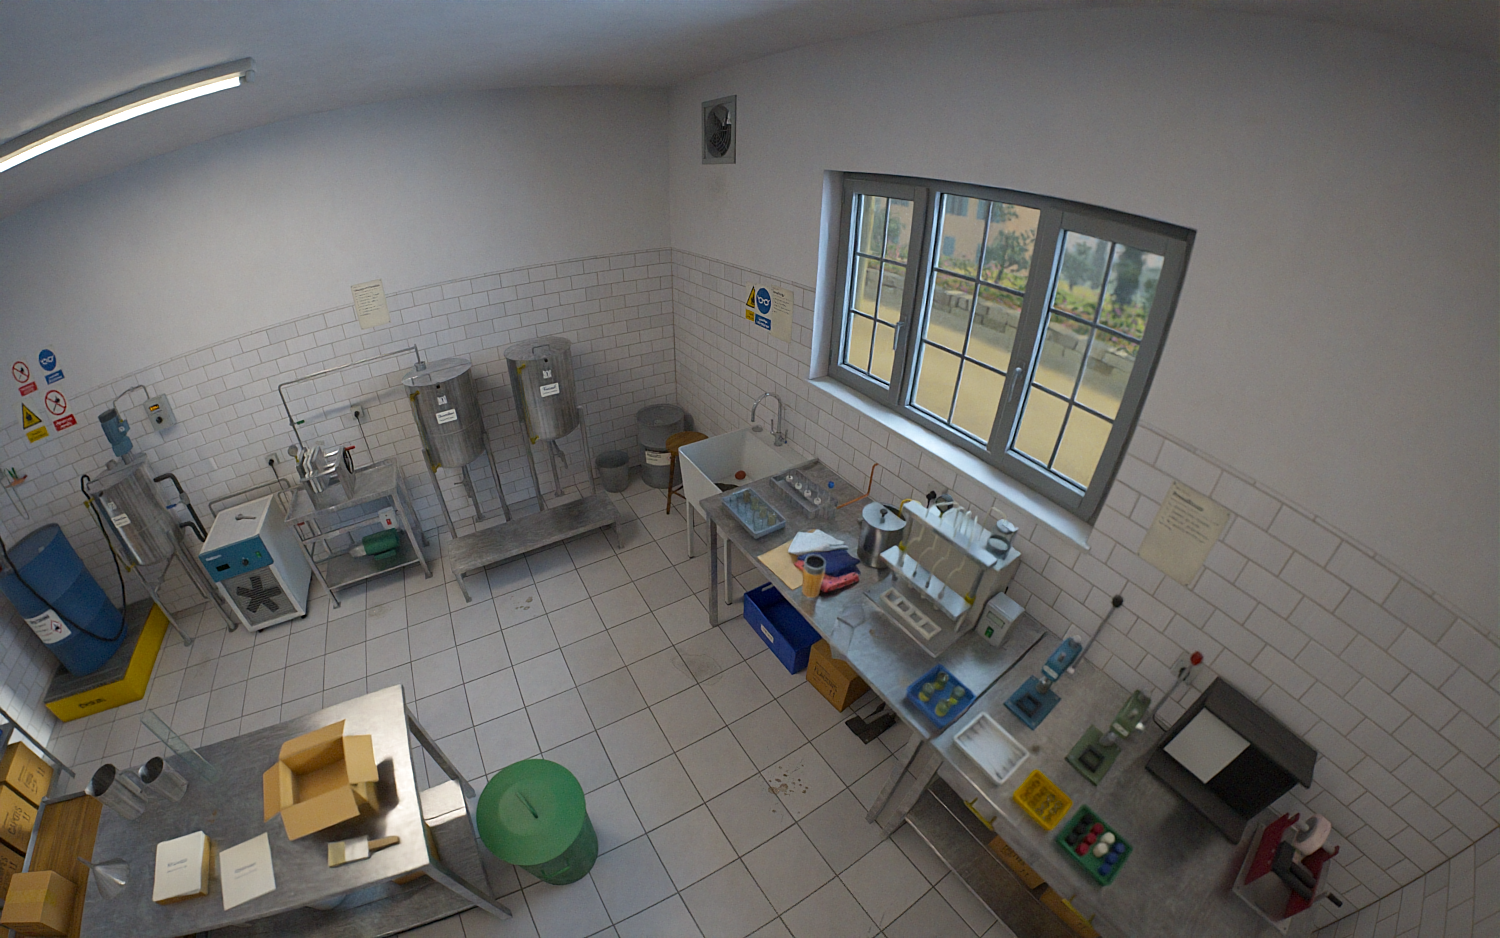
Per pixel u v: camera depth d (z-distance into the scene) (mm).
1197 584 1190
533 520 3267
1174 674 1252
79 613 1662
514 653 2691
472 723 2282
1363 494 723
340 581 2822
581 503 3440
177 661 2208
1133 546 1374
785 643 2585
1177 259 1102
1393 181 491
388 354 2657
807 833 1896
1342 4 381
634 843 1846
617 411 4067
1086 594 1566
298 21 874
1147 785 1149
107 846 718
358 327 2699
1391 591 665
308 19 887
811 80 1963
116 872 653
